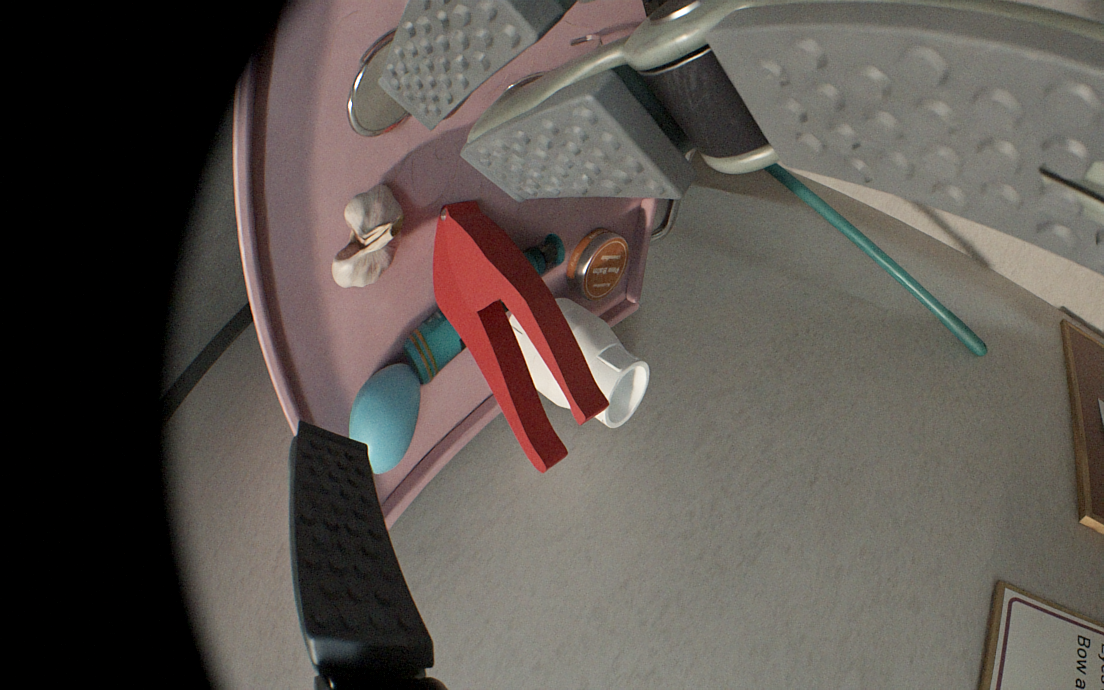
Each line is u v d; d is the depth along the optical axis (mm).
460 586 218
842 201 1165
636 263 434
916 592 432
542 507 311
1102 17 774
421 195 132
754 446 475
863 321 748
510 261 176
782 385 560
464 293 171
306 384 73
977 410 705
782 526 423
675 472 408
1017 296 1179
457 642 187
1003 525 550
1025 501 600
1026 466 657
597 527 329
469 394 266
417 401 169
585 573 297
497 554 258
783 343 619
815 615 372
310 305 64
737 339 584
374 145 69
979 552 503
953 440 627
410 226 135
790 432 512
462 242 160
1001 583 471
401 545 194
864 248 765
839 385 607
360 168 67
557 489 330
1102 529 612
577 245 330
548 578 275
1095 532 617
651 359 491
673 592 327
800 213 985
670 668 281
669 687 270
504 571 253
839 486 488
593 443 381
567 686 226
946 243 1245
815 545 424
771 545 403
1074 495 658
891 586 426
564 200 283
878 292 847
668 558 346
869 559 438
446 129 123
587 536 319
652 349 503
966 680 380
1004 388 790
